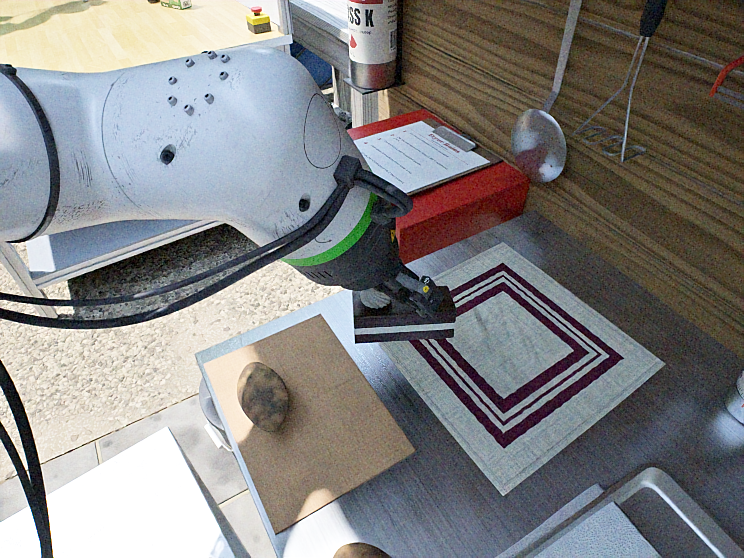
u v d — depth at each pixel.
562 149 0.779
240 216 0.290
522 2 0.779
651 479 0.525
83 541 0.526
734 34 0.538
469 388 0.623
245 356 0.658
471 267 0.790
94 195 0.294
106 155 0.282
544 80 0.801
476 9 0.873
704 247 0.665
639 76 0.656
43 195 0.264
